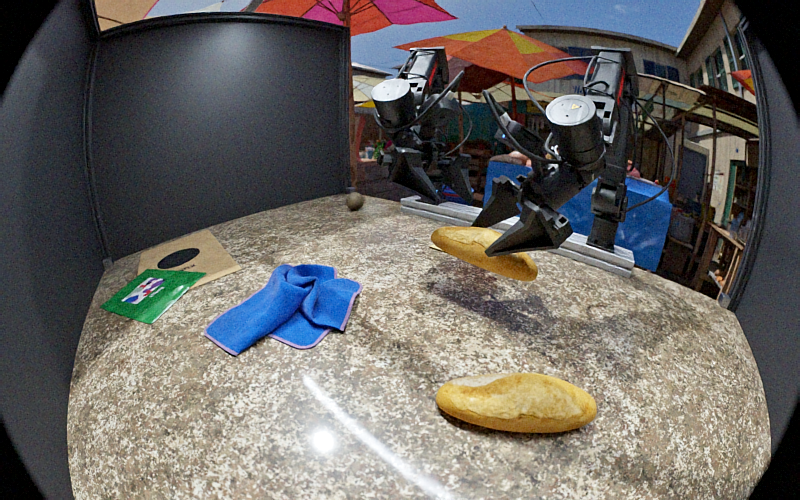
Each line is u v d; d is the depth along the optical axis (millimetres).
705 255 1396
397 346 297
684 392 158
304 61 760
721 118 1193
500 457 165
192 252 541
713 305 285
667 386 178
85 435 89
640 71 4223
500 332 313
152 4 547
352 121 1960
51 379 87
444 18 1778
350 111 1925
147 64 373
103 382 166
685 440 104
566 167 264
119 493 63
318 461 165
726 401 102
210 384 220
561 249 523
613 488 105
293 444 177
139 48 320
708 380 150
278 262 495
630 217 1157
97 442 94
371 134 11142
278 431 187
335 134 983
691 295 336
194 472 126
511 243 293
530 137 250
